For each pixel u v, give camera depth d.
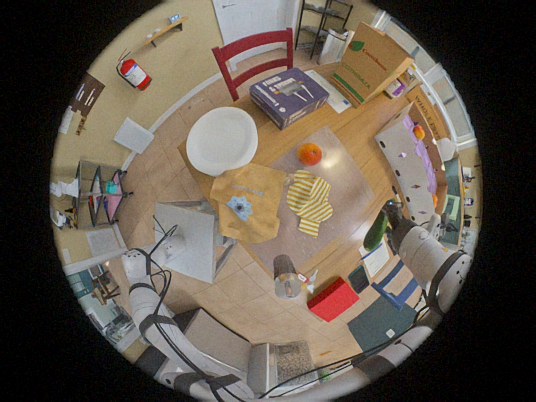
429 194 0.238
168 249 0.394
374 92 0.300
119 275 1.134
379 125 0.407
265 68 0.426
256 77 1.209
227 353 0.663
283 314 1.113
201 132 0.367
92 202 0.644
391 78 0.207
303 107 0.333
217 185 0.389
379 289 0.363
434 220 0.100
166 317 0.118
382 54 0.122
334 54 0.893
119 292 1.114
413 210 0.356
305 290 0.388
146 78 0.508
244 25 0.642
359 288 0.374
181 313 1.064
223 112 0.358
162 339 0.070
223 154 0.365
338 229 0.393
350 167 0.400
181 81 0.918
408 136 0.243
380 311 0.845
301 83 0.338
